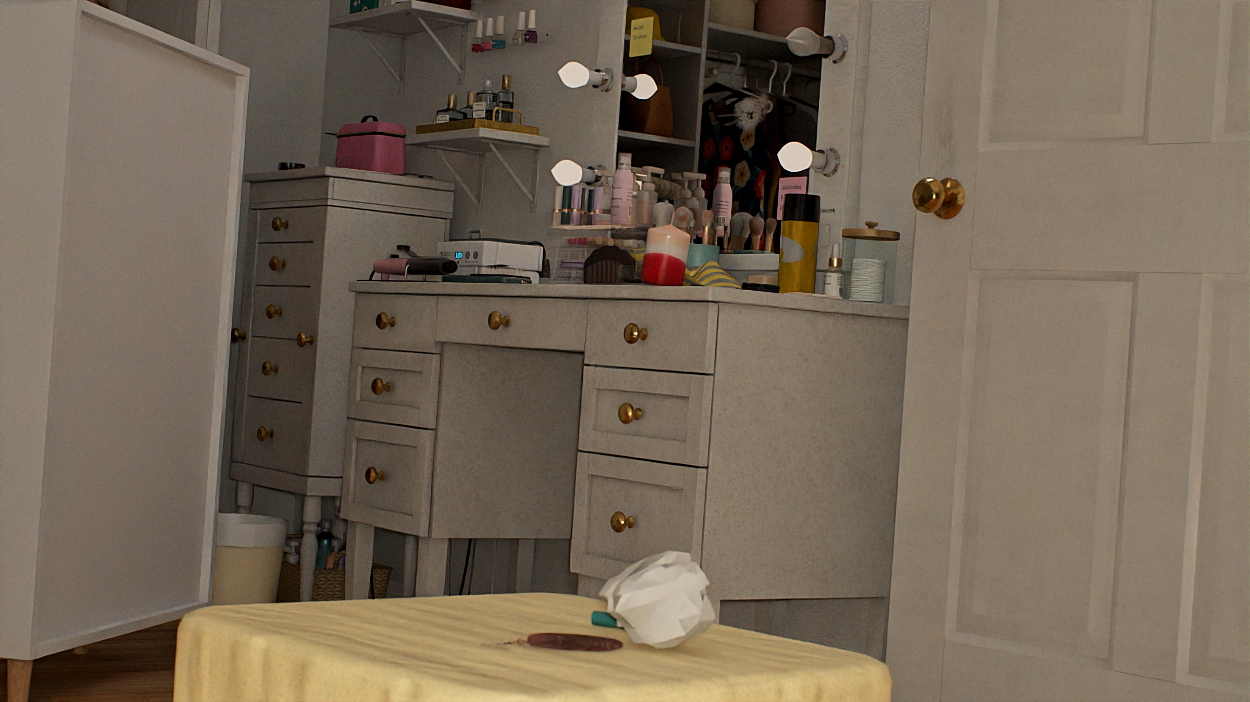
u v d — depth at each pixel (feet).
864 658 4.263
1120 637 8.912
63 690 11.042
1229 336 8.607
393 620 4.343
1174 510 8.748
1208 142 8.730
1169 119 8.881
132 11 15.623
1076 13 9.288
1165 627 8.748
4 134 10.087
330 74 16.813
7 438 10.044
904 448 9.882
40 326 10.022
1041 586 9.247
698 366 9.816
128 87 10.790
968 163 9.691
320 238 14.152
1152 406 8.860
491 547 14.176
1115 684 8.916
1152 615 8.799
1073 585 9.118
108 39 10.522
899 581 9.857
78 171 10.290
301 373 14.299
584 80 12.940
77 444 10.481
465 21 14.858
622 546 10.302
